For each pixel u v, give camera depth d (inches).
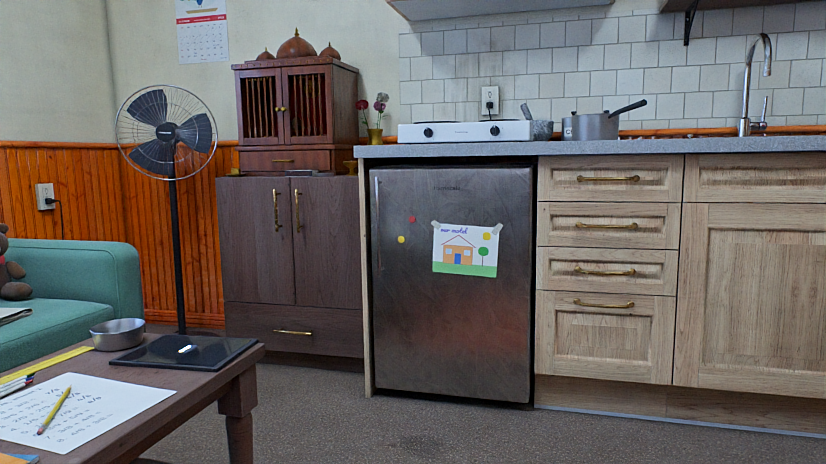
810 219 58.31
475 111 88.72
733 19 77.20
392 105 92.32
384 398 75.51
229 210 84.65
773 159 58.44
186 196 105.96
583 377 67.28
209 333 102.55
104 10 104.37
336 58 86.58
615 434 64.86
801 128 76.38
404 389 74.10
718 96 79.07
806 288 59.38
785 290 59.96
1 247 65.32
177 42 101.64
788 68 76.27
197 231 106.53
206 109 102.02
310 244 81.73
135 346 47.49
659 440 63.35
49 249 70.00
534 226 74.89
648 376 65.17
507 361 69.59
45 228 93.42
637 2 80.17
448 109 89.85
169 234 108.40
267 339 86.15
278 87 84.54
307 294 83.08
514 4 80.49
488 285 68.83
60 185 95.97
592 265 65.27
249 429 47.09
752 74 77.54
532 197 66.94
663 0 79.23
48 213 93.82
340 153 85.96
